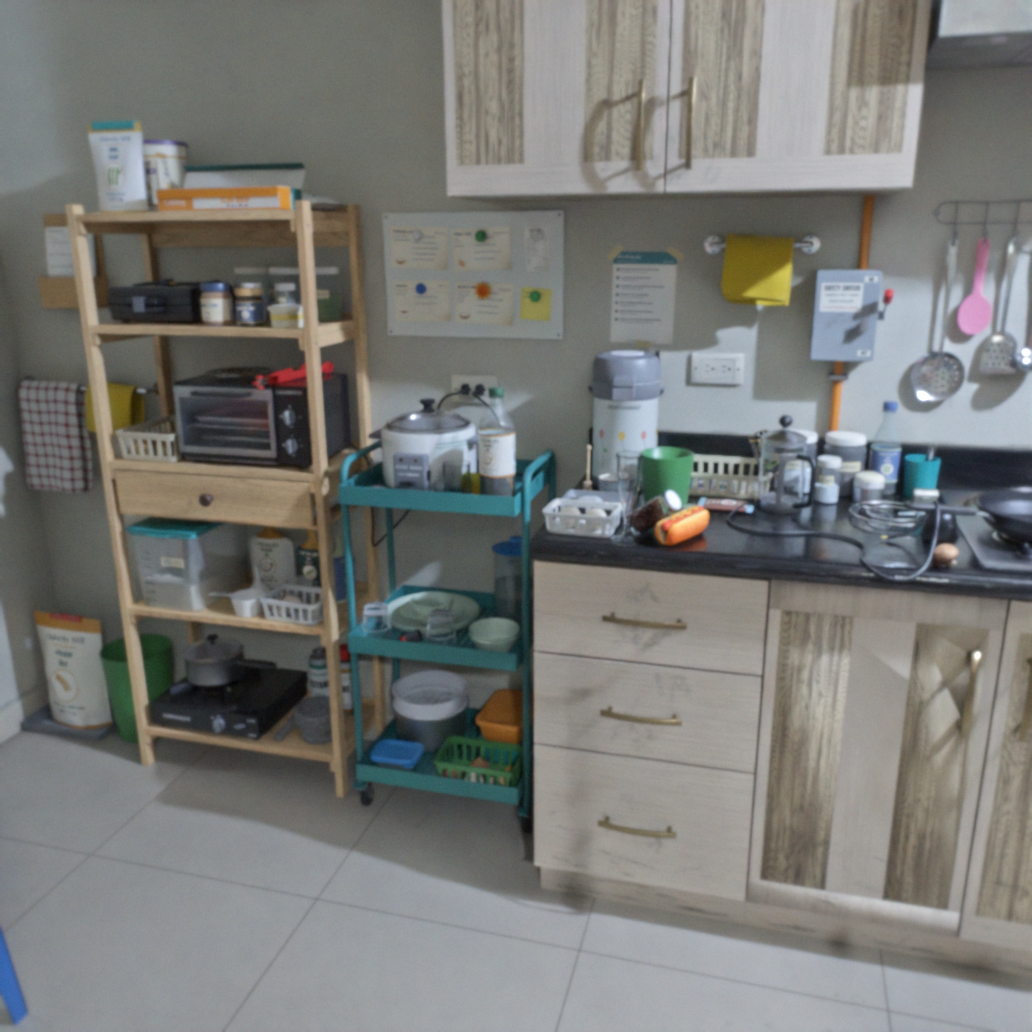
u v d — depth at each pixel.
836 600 1.689
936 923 1.811
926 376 2.064
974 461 2.076
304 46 2.244
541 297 2.246
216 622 2.419
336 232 2.330
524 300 2.259
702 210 2.104
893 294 1.944
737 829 1.871
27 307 2.662
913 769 1.738
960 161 1.942
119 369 2.637
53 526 2.857
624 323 2.220
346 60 2.226
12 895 2.107
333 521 2.340
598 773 1.922
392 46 2.188
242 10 2.260
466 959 1.910
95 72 2.408
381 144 2.259
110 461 2.370
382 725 2.690
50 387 2.625
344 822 2.362
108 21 2.360
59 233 2.544
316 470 2.214
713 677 1.795
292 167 2.178
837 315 2.018
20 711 2.812
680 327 2.188
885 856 1.801
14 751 2.702
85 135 2.465
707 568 1.709
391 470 2.171
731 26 1.703
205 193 2.106
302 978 1.864
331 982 1.854
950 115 1.924
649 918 2.021
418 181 2.259
